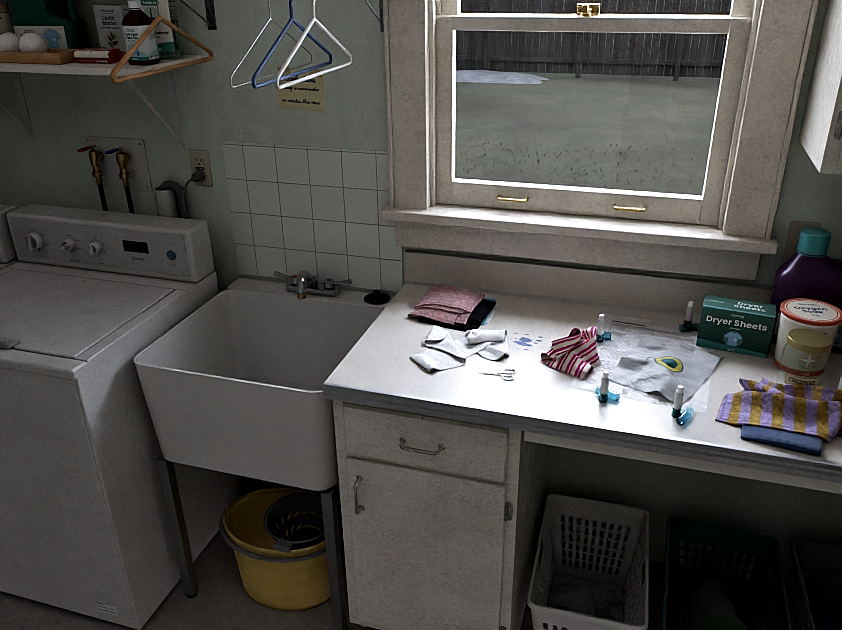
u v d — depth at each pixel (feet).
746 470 5.027
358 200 7.237
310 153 7.179
